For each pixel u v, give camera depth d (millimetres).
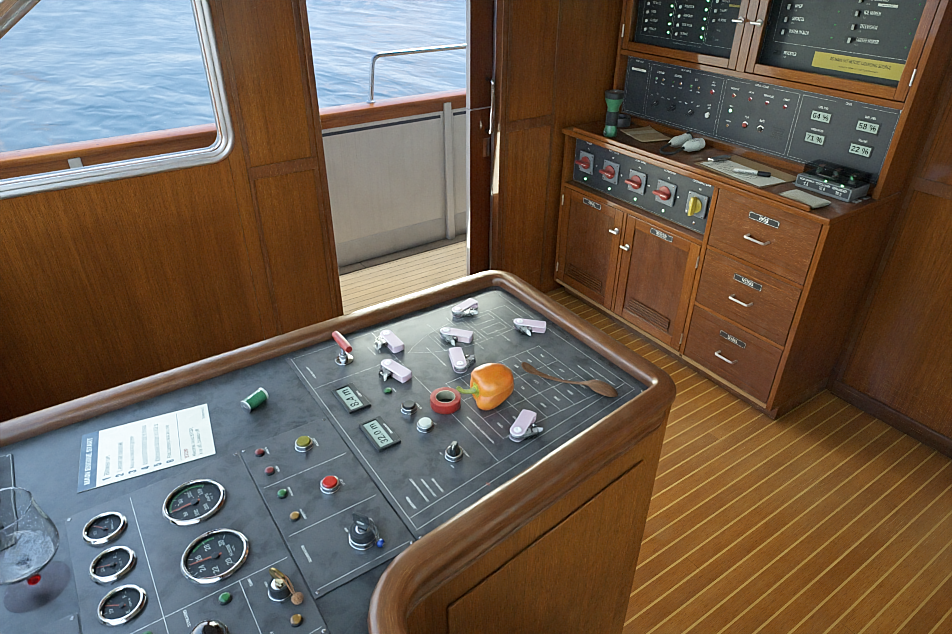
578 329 1397
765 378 2437
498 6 2548
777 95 2412
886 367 2489
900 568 1965
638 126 2977
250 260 2389
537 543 1101
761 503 2184
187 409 1186
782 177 2362
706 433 2486
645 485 1344
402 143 3566
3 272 1948
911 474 2306
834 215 2060
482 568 1020
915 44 1956
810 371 2522
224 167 2187
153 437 1121
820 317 2341
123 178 2021
